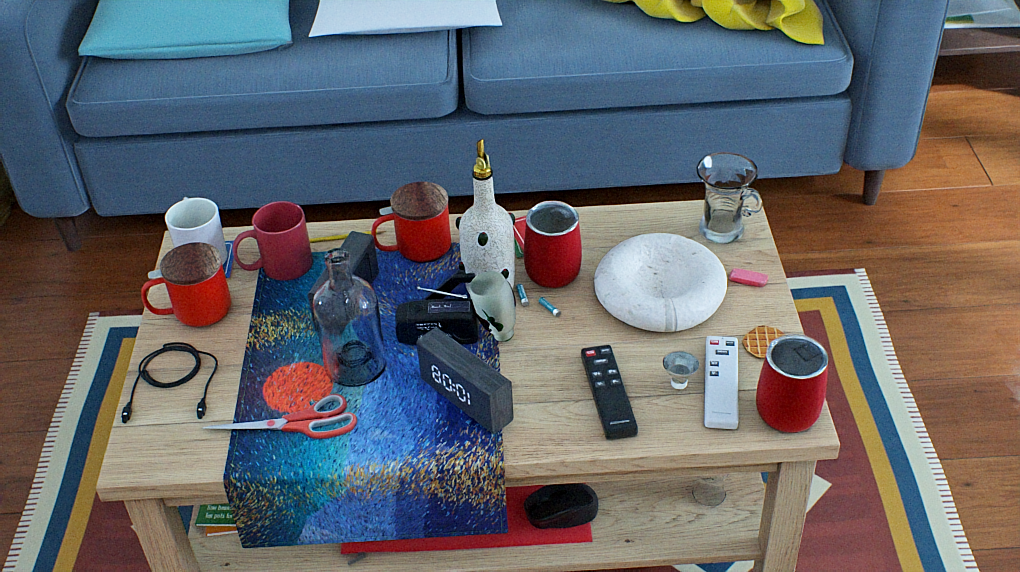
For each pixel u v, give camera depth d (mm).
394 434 1659
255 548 1883
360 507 1654
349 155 2457
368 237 1853
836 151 2500
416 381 1733
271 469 1617
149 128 2362
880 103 2402
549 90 2341
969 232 2575
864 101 2412
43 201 2479
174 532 1728
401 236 1897
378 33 2380
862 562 1958
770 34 2376
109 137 2434
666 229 1968
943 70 3052
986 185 2694
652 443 1629
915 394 2234
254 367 1768
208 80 2348
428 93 2335
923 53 2329
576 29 2421
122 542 2050
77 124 2357
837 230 2598
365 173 2489
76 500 2117
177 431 1682
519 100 2353
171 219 1904
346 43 2408
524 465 1616
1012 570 1942
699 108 2428
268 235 1849
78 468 2172
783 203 2675
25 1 2279
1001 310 2392
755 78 2341
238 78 2350
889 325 2374
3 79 2285
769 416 1615
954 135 2840
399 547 1868
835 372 2273
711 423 1633
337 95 2331
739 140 2471
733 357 1718
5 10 2242
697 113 2427
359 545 1868
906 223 2606
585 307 1837
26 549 2043
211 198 2515
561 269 1832
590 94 2350
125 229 2704
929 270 2489
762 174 2533
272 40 2359
